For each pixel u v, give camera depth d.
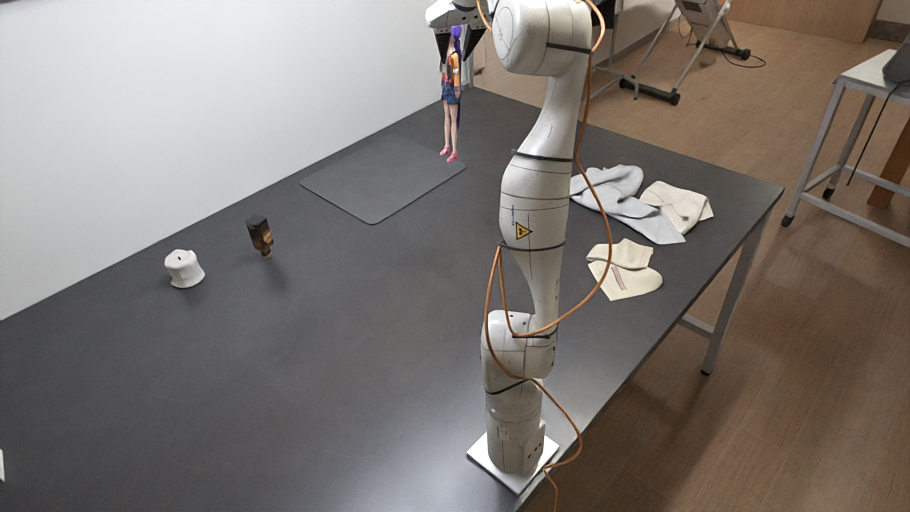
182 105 1.454
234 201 1.682
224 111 1.545
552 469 0.996
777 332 2.274
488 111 2.067
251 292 1.379
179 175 1.524
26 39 1.165
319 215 1.614
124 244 1.490
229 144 1.595
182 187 1.544
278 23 1.556
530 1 0.654
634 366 1.152
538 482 0.973
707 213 1.519
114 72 1.309
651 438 1.941
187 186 1.554
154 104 1.402
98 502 0.984
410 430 1.063
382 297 1.343
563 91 0.704
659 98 3.891
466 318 1.278
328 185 1.726
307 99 1.725
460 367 1.172
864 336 2.237
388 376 1.163
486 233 1.513
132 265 1.481
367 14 1.761
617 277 1.344
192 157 1.530
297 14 1.587
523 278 1.370
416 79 2.030
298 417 1.097
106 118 1.335
